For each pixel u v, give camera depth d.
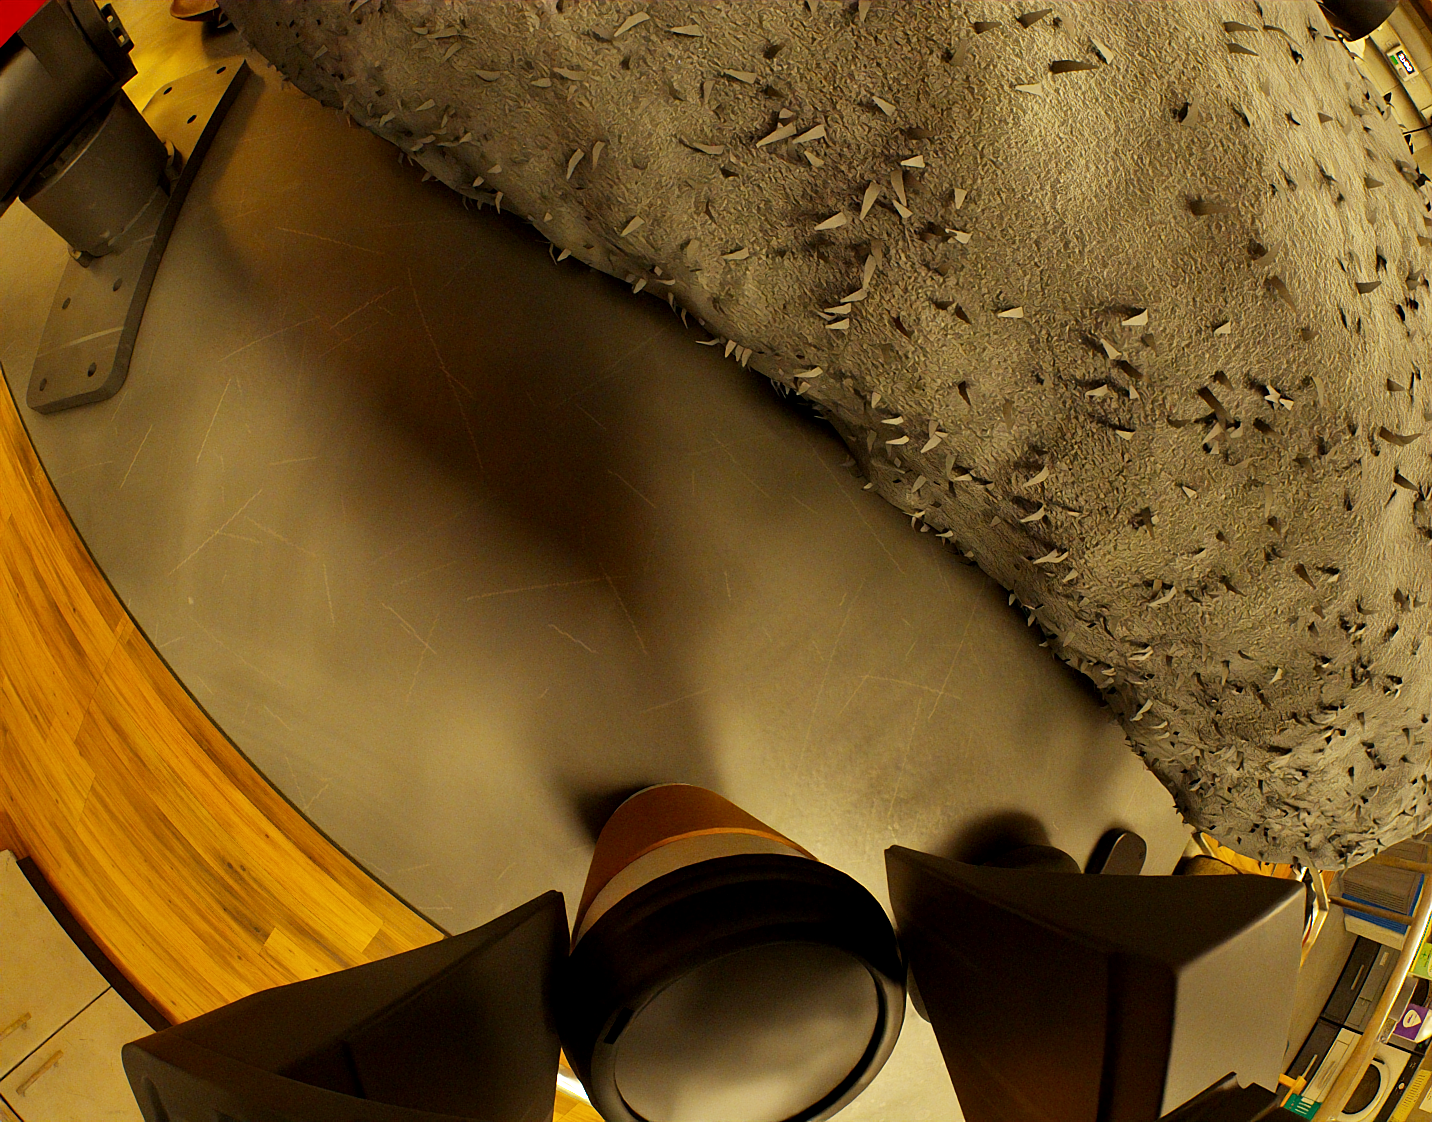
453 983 0.058
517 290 0.181
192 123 0.143
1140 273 0.053
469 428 0.177
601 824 0.178
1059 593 0.107
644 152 0.076
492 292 0.180
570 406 0.183
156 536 0.152
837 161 0.065
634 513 0.185
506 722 0.174
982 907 0.062
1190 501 0.070
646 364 0.188
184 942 0.730
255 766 0.158
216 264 0.158
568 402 0.183
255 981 0.760
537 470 0.180
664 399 0.189
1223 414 0.056
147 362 0.151
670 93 0.066
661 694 0.184
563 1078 0.178
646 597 0.185
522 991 0.075
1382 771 0.069
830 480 0.198
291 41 0.082
